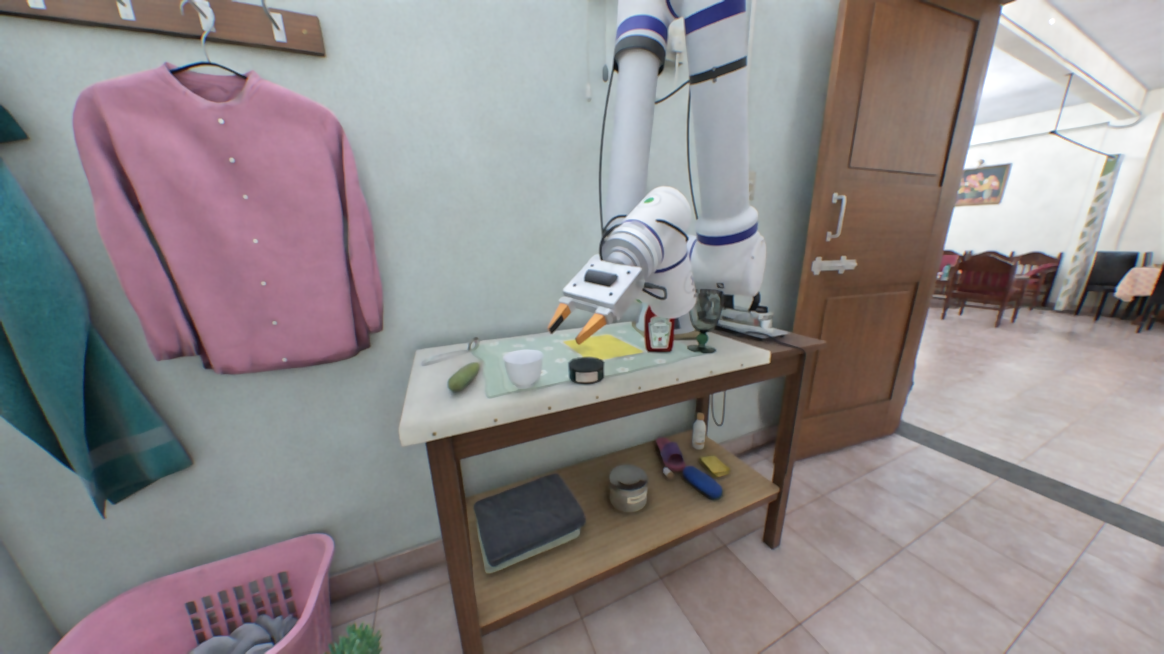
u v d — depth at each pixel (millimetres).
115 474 786
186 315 792
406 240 947
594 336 1084
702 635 990
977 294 4406
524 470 1295
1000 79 4215
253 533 962
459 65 898
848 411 1784
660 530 1025
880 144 1394
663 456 1339
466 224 1002
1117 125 4660
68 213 676
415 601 1098
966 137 1545
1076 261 4868
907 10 1276
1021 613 1024
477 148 965
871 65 1280
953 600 1067
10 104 611
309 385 933
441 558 1226
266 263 784
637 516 1079
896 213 1523
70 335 642
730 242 834
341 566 1091
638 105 678
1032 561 1188
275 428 924
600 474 1277
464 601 737
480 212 1010
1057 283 5348
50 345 624
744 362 900
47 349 623
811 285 1466
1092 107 4823
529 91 985
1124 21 3021
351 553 1094
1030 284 5315
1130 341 3691
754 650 950
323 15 764
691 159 1271
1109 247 4864
